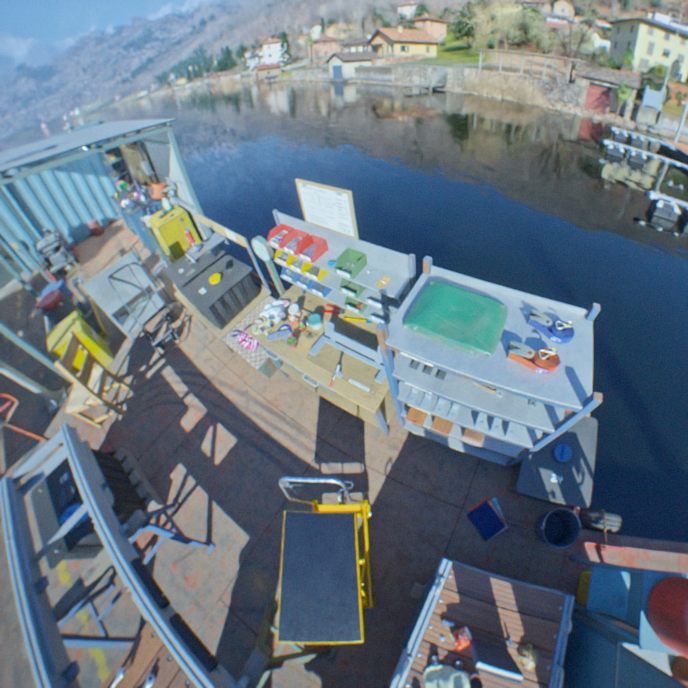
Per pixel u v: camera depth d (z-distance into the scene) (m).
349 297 1.948
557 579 1.054
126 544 0.596
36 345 1.700
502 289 1.465
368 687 0.527
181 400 1.911
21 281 1.546
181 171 2.623
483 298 1.375
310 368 1.715
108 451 1.248
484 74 23.531
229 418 1.913
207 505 1.243
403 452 1.930
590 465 1.507
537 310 1.304
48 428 1.124
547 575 1.088
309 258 1.762
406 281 1.691
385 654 0.686
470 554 1.261
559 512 1.420
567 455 1.571
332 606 0.680
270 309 2.045
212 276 2.491
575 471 1.486
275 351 1.784
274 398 2.182
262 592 0.865
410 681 0.443
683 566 0.916
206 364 2.313
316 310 2.152
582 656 0.513
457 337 1.179
